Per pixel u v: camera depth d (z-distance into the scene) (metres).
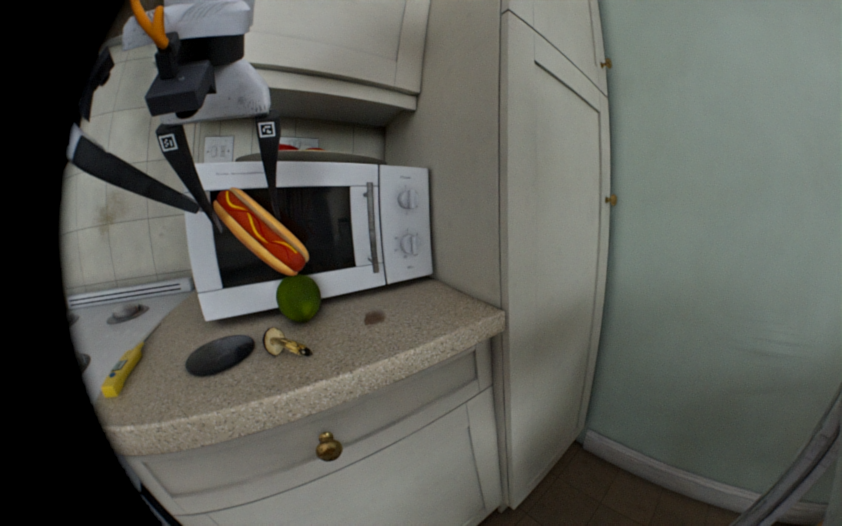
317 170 0.312
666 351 0.595
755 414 0.394
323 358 0.203
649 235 0.615
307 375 0.171
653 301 0.620
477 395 0.386
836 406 0.092
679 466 0.535
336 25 0.326
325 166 0.321
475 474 0.406
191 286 0.289
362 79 0.397
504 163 0.336
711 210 0.493
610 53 0.604
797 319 0.346
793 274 0.357
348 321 0.294
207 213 0.134
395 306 0.362
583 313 0.614
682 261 0.557
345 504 0.189
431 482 0.314
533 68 0.354
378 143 0.699
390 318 0.319
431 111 0.473
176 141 0.077
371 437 0.233
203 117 0.088
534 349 0.446
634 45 0.548
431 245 0.520
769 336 0.395
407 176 0.443
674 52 0.478
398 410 0.275
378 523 0.221
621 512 0.492
